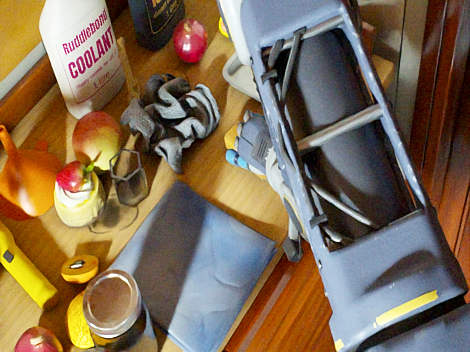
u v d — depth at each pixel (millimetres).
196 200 1059
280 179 839
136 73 1235
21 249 1057
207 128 1134
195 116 1152
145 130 1090
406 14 1161
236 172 1094
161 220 1045
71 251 1046
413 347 381
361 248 410
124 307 833
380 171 441
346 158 443
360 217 422
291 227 892
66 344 964
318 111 459
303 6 475
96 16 1093
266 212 1048
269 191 1068
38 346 898
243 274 987
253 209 1053
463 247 1586
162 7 1212
